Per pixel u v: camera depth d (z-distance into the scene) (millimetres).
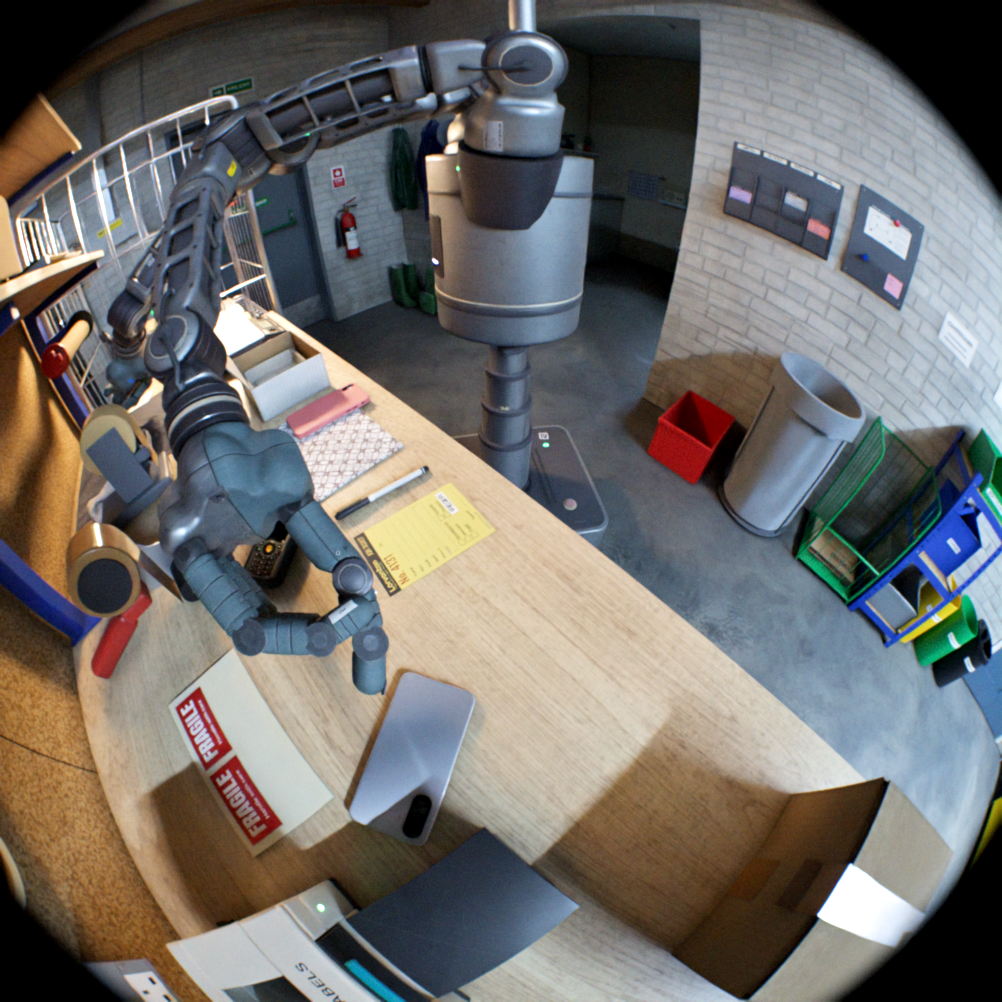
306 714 331
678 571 1416
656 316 2964
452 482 521
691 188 1138
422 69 279
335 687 351
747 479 1416
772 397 1216
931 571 748
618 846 244
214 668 350
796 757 263
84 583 246
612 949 167
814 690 1021
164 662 348
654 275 3841
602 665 362
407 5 828
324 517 304
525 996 135
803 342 1189
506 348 877
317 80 1298
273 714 326
